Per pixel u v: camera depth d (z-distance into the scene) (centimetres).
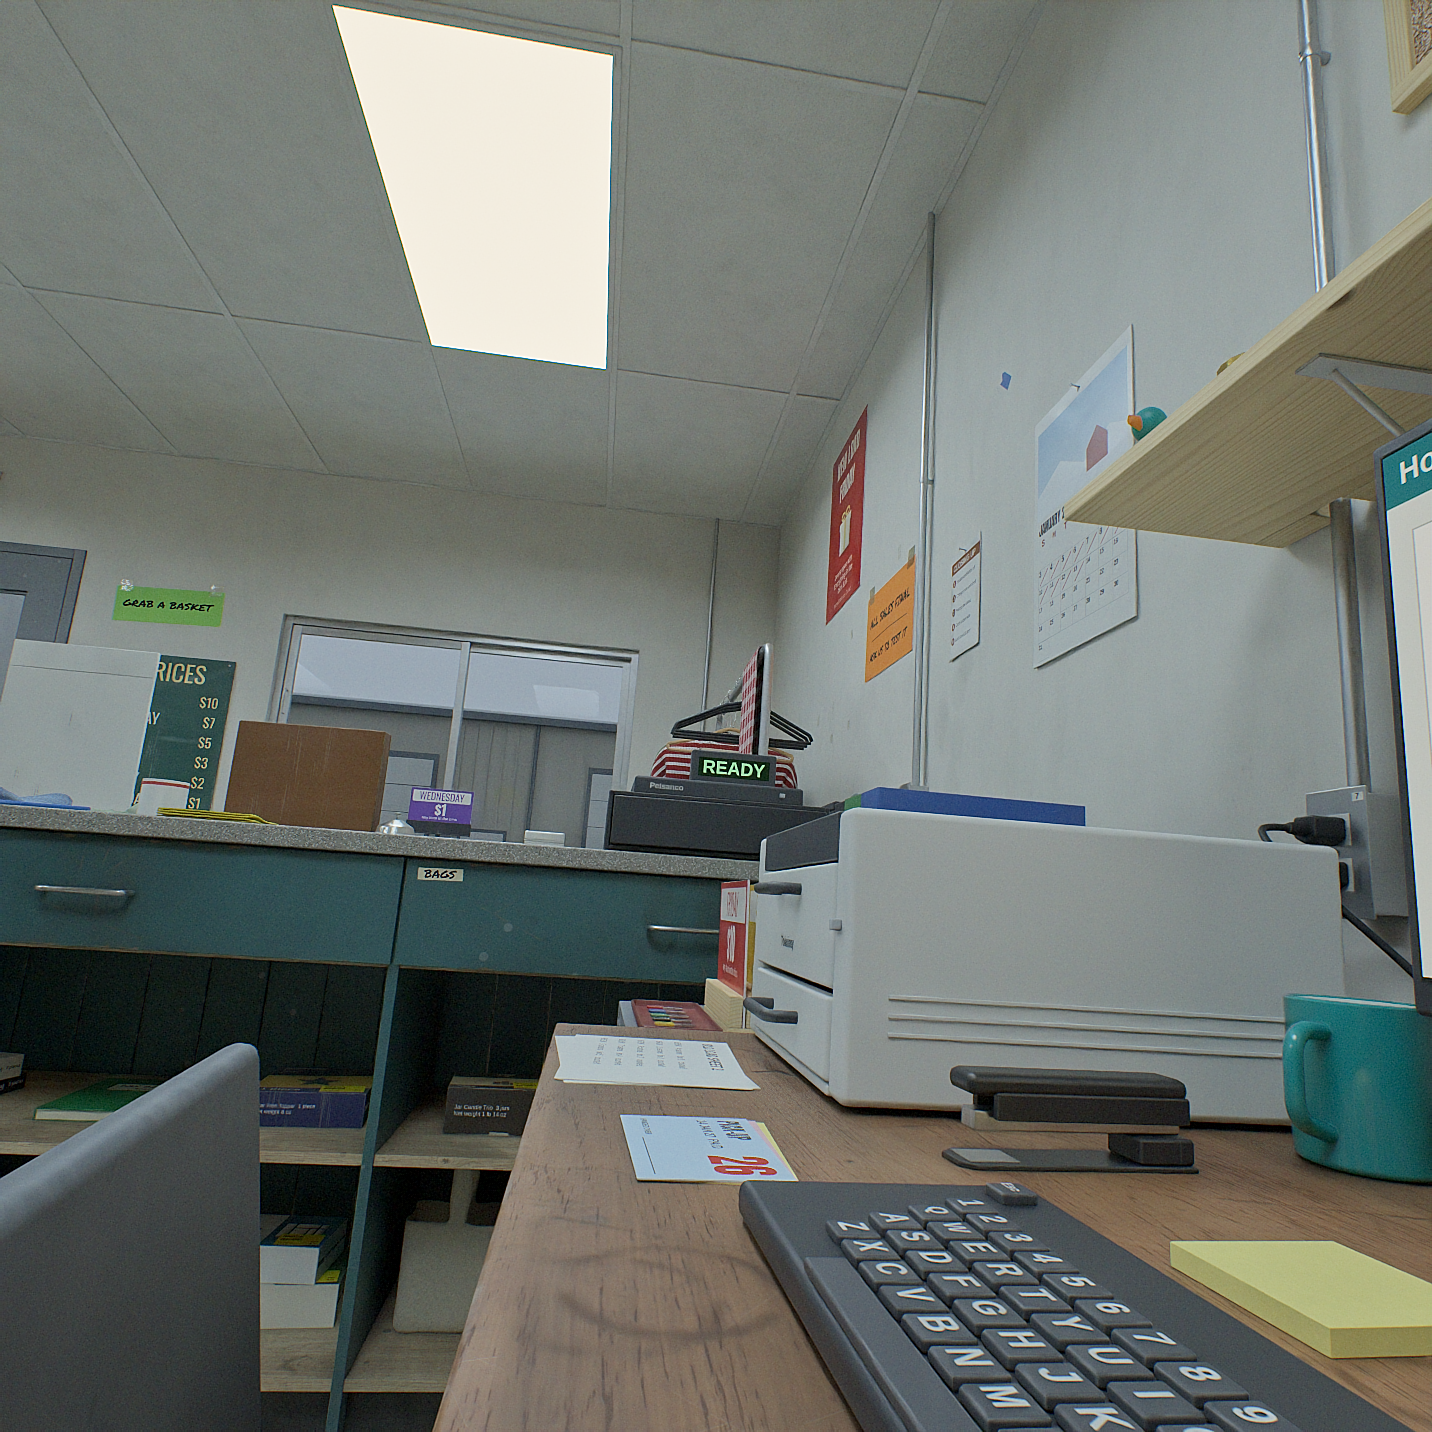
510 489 406.8
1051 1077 50.9
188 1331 27.8
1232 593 106.6
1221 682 107.0
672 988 216.6
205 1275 29.5
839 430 323.4
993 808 119.2
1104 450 138.0
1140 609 125.2
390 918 156.9
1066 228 158.8
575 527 414.7
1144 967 64.1
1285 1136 62.7
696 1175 43.6
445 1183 202.3
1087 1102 50.8
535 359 304.4
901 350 254.4
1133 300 134.5
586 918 161.3
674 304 273.4
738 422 337.4
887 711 235.9
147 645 379.9
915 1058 60.8
